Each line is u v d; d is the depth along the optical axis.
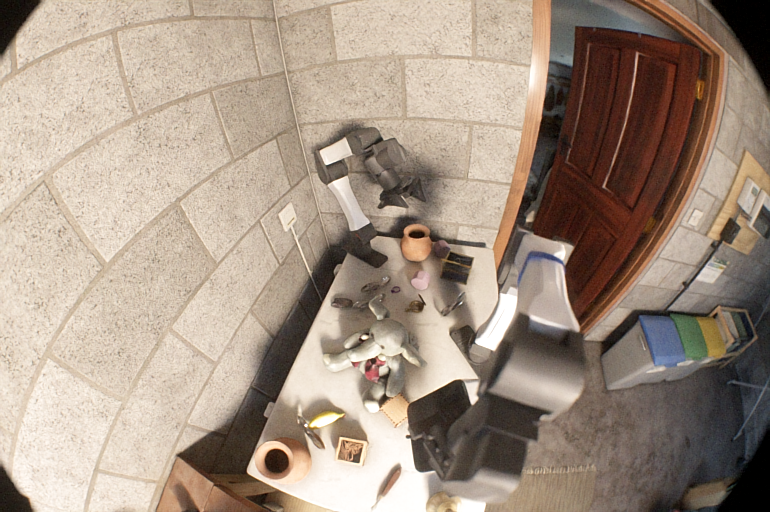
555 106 5.133
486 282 0.834
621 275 1.002
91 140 0.214
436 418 0.286
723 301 0.601
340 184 0.812
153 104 0.316
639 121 0.638
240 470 0.658
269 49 0.574
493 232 0.991
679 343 0.679
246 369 0.753
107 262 0.301
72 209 0.212
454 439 0.221
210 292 0.592
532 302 0.196
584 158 1.125
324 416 0.525
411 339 0.705
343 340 0.720
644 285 0.880
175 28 0.263
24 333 0.108
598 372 1.166
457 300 0.742
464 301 0.786
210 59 0.400
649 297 0.914
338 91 0.725
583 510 0.536
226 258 0.642
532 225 1.848
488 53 0.514
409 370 0.634
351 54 0.618
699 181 0.412
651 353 0.736
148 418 0.357
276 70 0.645
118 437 0.257
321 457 0.470
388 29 0.533
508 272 0.372
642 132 0.647
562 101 4.905
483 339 0.497
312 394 0.599
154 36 0.229
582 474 0.719
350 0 0.471
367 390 0.573
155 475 0.311
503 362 0.163
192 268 0.526
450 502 0.333
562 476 0.759
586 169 1.138
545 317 0.180
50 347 0.161
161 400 0.408
